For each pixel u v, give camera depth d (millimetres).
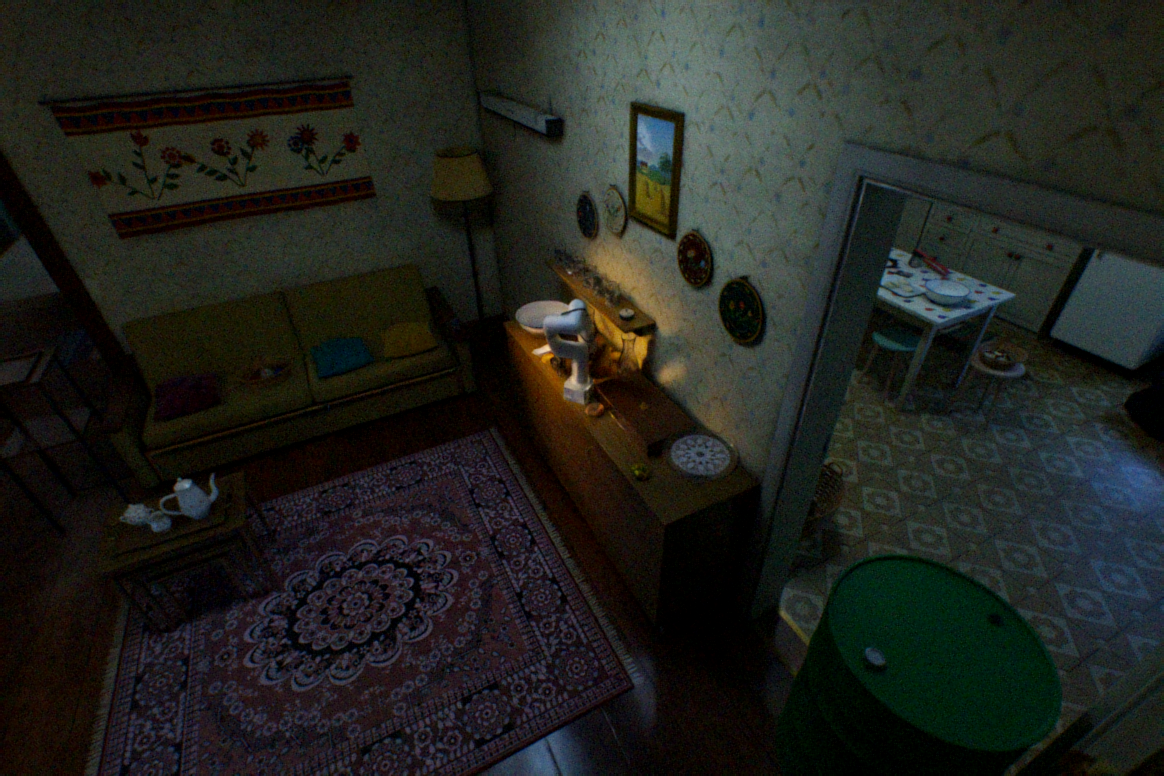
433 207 4188
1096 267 3966
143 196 3370
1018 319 4546
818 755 1822
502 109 3310
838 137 1441
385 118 3738
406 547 3007
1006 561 2835
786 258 1724
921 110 1235
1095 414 3752
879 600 1720
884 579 1779
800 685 1934
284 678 2447
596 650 2510
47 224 3242
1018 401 3889
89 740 2269
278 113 3459
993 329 4685
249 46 3234
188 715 2331
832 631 1632
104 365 4622
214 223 3608
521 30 2969
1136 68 911
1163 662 1303
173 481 3480
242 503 2605
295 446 3719
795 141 1567
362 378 3579
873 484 3292
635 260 2573
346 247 4056
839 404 1949
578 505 2978
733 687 2367
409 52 3604
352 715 2313
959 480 3298
